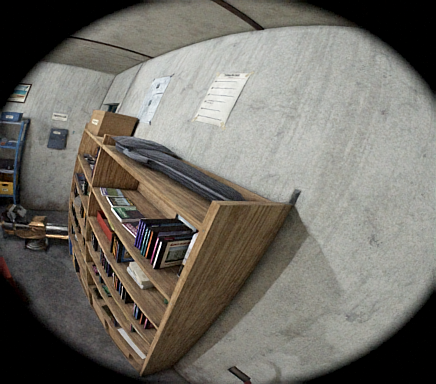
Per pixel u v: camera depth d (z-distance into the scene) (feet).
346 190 1.630
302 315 1.719
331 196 1.722
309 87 1.858
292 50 1.957
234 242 1.567
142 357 2.601
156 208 3.474
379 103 1.375
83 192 4.349
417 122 1.135
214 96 2.797
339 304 1.496
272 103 2.170
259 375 1.826
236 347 2.194
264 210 1.616
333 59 1.622
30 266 4.628
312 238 1.805
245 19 2.015
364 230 1.486
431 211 1.070
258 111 2.294
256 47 2.334
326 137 1.765
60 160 8.004
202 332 2.510
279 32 2.059
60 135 7.265
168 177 2.271
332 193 1.717
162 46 3.786
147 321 2.118
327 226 1.722
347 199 1.619
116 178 3.638
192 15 2.119
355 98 1.535
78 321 3.726
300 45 1.872
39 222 5.501
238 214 1.410
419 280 1.022
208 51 3.059
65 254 6.311
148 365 2.246
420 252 1.087
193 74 3.249
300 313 1.739
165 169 2.276
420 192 1.158
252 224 1.603
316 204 1.813
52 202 8.516
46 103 6.097
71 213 5.551
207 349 2.564
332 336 1.424
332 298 1.560
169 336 1.870
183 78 3.449
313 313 1.646
